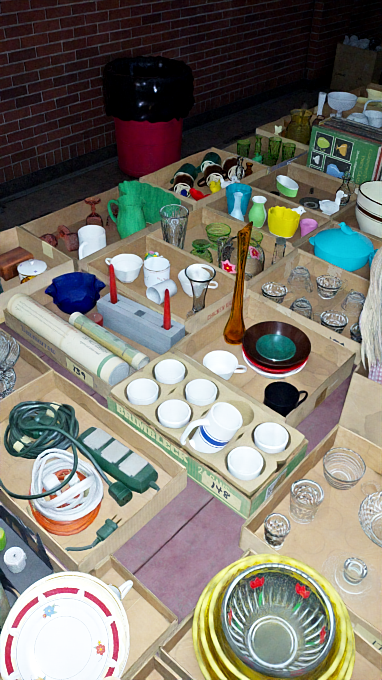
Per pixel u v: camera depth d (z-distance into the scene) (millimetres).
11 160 3727
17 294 1500
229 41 4777
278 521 1111
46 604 877
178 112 3812
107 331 1437
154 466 1203
